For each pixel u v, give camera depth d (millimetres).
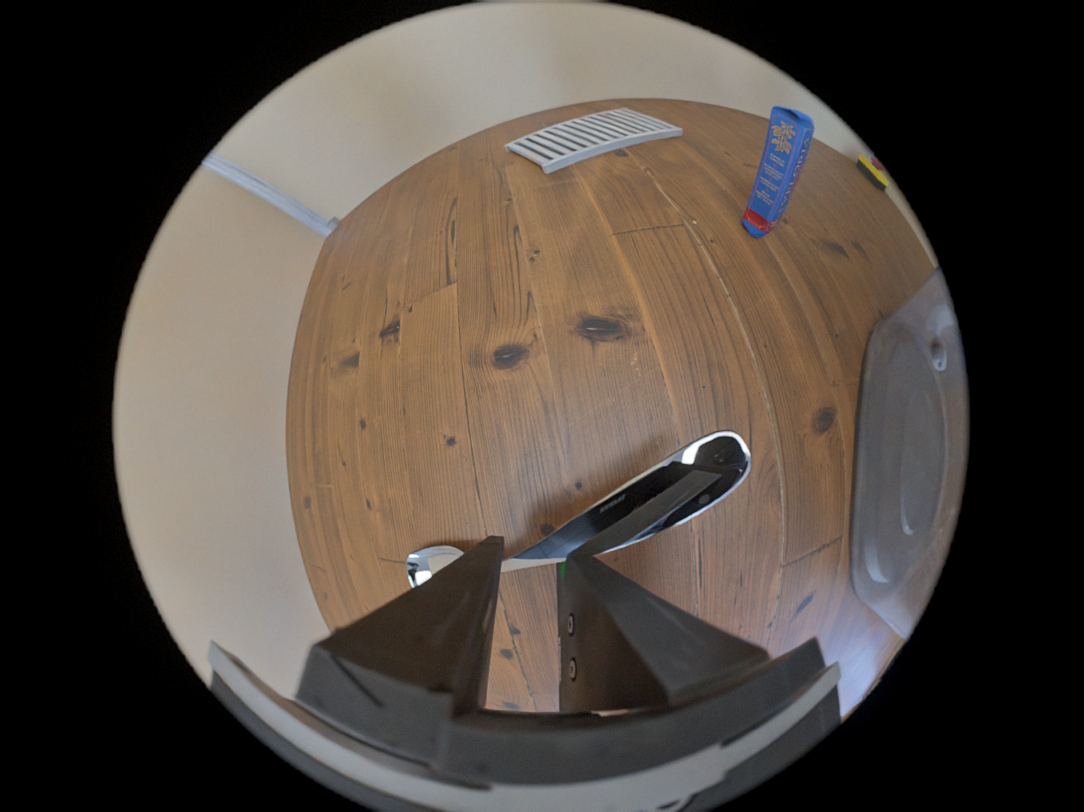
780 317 106
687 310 125
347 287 224
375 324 194
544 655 125
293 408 236
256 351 197
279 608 147
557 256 150
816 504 90
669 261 129
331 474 195
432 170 220
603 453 131
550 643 126
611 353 135
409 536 161
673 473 68
